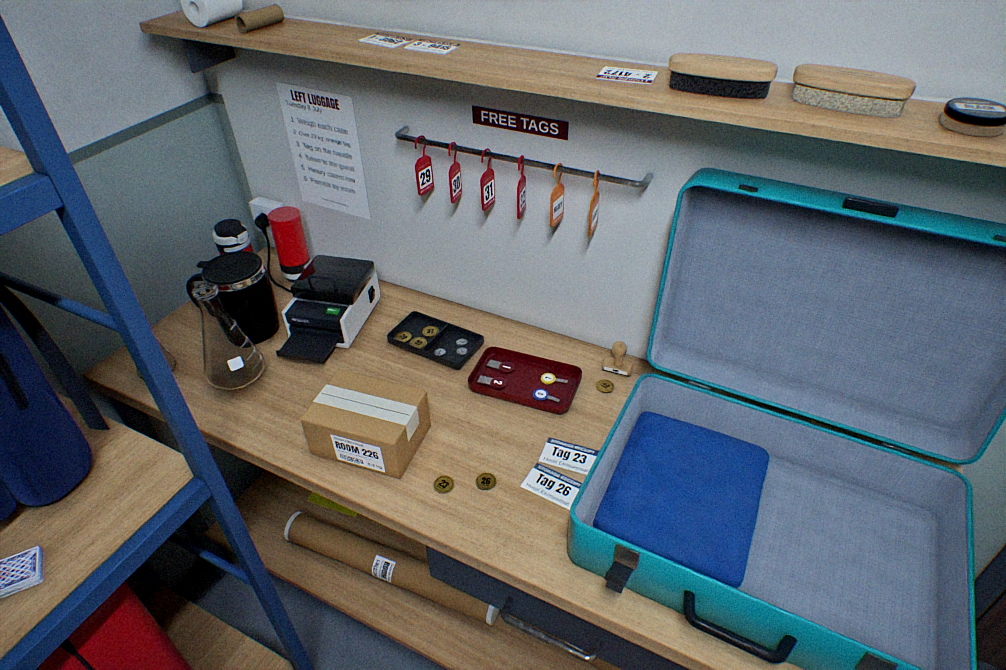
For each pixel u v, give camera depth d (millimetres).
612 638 1013
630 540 1005
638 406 1248
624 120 1109
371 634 1815
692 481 1079
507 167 1277
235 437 1259
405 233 1519
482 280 1492
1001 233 875
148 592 1822
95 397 1523
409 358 1426
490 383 1346
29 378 938
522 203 1261
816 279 1062
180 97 1504
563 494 1137
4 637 883
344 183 1515
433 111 1281
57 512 1039
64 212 759
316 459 1213
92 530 1011
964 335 996
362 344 1467
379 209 1512
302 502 1901
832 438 1092
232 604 1892
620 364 1365
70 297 1401
